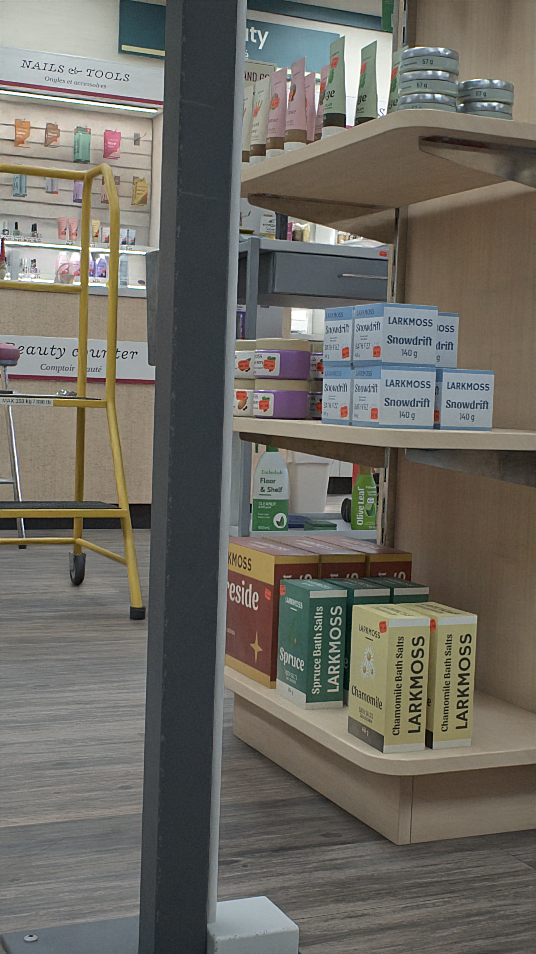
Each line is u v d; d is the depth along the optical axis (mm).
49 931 1256
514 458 1586
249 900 1243
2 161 6657
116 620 3009
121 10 6852
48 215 6774
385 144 1557
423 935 1297
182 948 1158
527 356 1772
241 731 2006
